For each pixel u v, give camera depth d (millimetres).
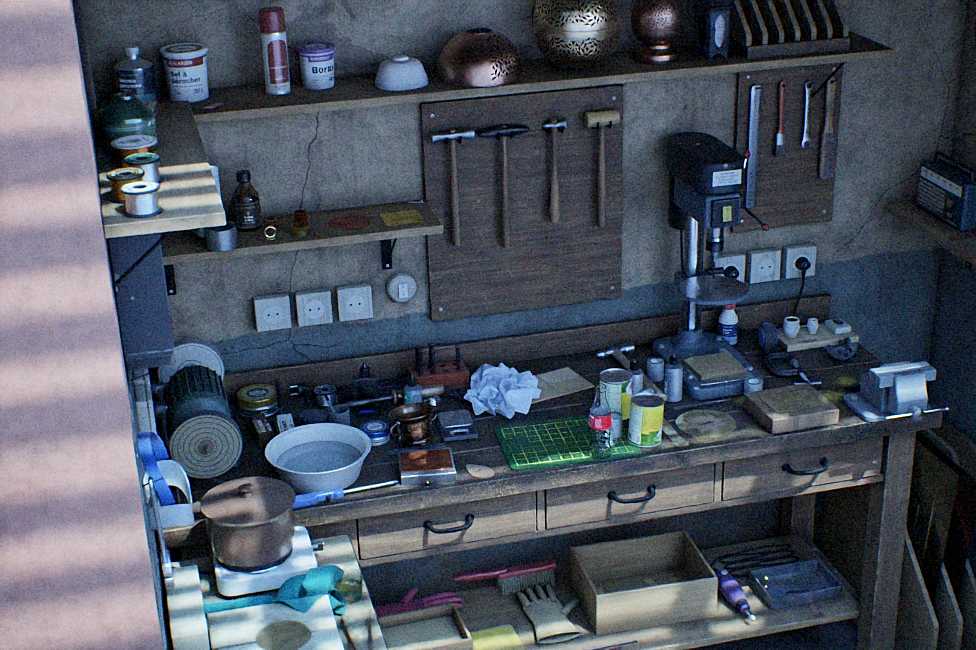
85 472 2144
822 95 3704
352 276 3591
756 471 3445
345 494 3178
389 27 3373
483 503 3287
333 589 2886
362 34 3363
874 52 3468
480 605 3856
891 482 3553
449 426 3413
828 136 3728
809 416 3377
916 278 4017
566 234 3674
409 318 3675
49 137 1943
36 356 2056
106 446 2137
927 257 3999
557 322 3786
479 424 3461
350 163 3477
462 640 3600
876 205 3893
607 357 3783
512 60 3284
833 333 3836
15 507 2138
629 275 3786
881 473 3554
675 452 3311
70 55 1909
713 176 3392
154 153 2243
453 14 3399
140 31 3235
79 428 2115
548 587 3888
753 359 3746
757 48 3420
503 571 3885
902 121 3813
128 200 2084
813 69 3669
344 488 3201
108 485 2162
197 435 3094
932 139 3857
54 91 1921
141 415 2953
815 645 4051
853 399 3487
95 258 2023
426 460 3256
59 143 1949
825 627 4126
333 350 3656
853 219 3891
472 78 3257
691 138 3573
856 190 3859
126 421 2129
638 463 3296
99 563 2208
